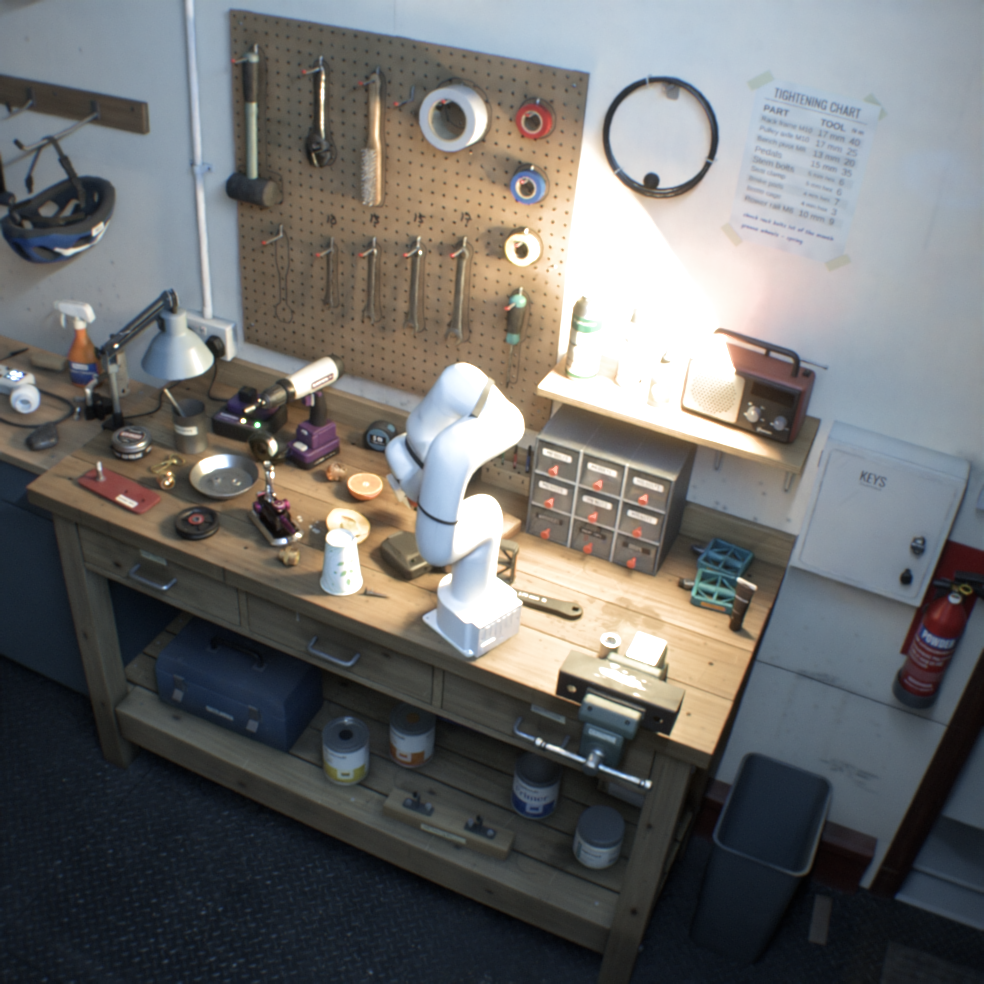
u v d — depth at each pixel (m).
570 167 2.062
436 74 2.074
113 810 2.784
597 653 2.084
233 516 2.330
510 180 2.127
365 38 2.095
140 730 2.759
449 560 1.898
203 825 2.772
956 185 1.806
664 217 2.063
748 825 2.682
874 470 2.057
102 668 2.661
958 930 2.650
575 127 2.016
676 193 1.968
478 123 2.043
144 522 2.293
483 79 2.041
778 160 1.914
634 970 2.499
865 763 2.535
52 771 2.862
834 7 1.741
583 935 2.418
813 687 2.483
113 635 2.658
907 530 2.091
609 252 2.149
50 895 2.568
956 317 1.922
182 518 2.282
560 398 2.145
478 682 2.060
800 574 2.345
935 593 2.223
